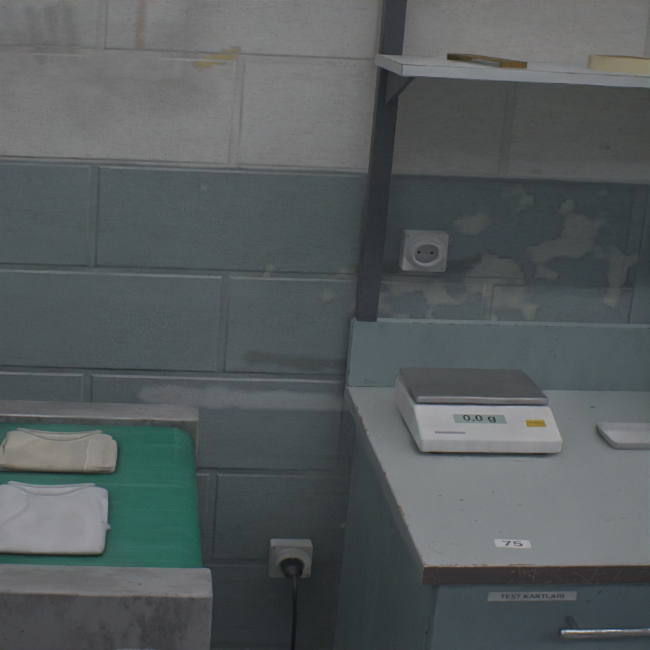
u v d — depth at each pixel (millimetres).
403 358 2134
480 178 2116
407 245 2102
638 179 2134
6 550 1489
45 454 1777
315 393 2187
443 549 1530
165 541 1557
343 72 2053
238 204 2095
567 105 2092
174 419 1965
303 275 2136
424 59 1928
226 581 2268
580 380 2168
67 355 2139
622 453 1881
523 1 2044
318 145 2080
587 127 2104
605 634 1502
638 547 1554
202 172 2077
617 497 1712
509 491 1720
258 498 2231
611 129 2107
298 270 2131
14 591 1383
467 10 2041
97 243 2095
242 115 2059
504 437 1843
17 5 1988
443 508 1654
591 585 1533
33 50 2011
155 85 2035
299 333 2158
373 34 2041
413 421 1888
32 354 2134
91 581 1417
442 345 2134
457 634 1536
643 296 2184
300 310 2148
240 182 2086
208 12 2013
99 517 1588
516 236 2142
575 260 2161
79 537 1526
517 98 2083
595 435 1954
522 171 2115
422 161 2099
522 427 1866
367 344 2124
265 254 2120
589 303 2183
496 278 2161
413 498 1683
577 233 2149
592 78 1819
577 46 2069
